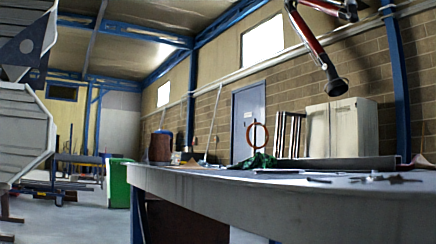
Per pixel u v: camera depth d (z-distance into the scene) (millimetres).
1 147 2151
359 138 3273
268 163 1466
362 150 3287
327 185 490
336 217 469
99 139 13525
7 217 2768
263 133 5804
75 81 13208
